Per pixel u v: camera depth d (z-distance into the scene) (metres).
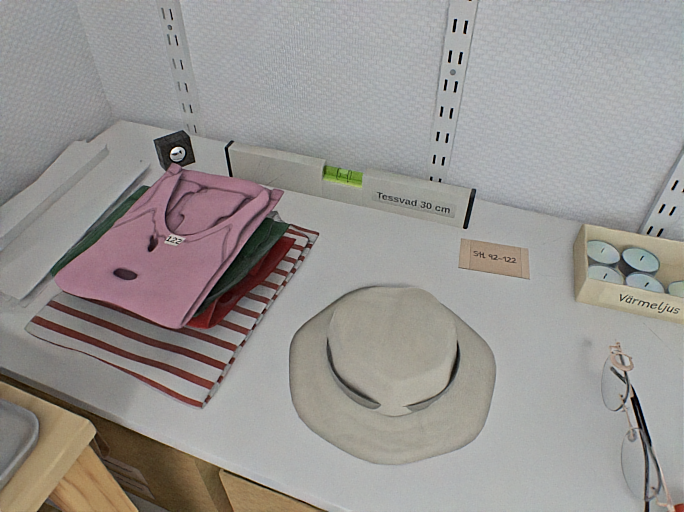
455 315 0.496
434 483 0.380
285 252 0.518
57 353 0.461
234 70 0.655
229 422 0.414
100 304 0.484
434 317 0.417
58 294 0.491
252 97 0.673
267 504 0.545
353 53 0.581
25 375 0.444
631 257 0.533
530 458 0.394
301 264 0.547
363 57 0.580
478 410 0.419
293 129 0.684
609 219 0.601
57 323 0.465
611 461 0.392
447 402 0.410
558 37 0.492
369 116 0.628
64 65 0.685
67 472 0.336
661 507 0.366
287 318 0.493
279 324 0.488
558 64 0.509
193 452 0.406
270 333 0.480
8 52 0.604
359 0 0.539
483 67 0.538
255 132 0.711
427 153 0.633
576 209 0.608
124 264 0.447
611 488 0.377
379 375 0.383
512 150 0.589
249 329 0.463
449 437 0.400
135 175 0.641
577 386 0.440
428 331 0.405
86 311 0.478
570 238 0.581
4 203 0.653
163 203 0.512
